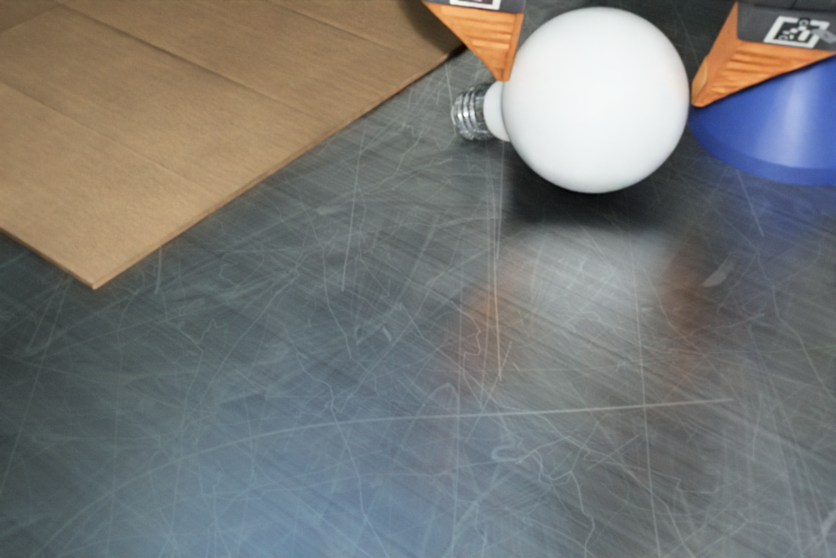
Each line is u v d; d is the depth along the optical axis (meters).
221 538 0.386
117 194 0.528
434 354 0.450
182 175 0.538
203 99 0.588
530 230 0.507
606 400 0.429
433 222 0.513
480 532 0.385
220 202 0.523
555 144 0.485
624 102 0.472
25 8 0.667
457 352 0.450
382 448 0.414
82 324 0.467
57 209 0.520
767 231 0.503
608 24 0.482
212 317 0.469
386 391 0.435
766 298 0.470
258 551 0.381
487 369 0.443
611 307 0.468
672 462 0.406
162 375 0.444
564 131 0.480
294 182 0.538
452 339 0.456
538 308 0.469
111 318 0.469
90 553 0.382
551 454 0.410
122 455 0.414
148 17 0.656
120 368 0.447
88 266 0.489
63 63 0.619
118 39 0.637
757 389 0.432
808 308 0.465
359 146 0.560
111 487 0.403
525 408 0.427
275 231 0.510
